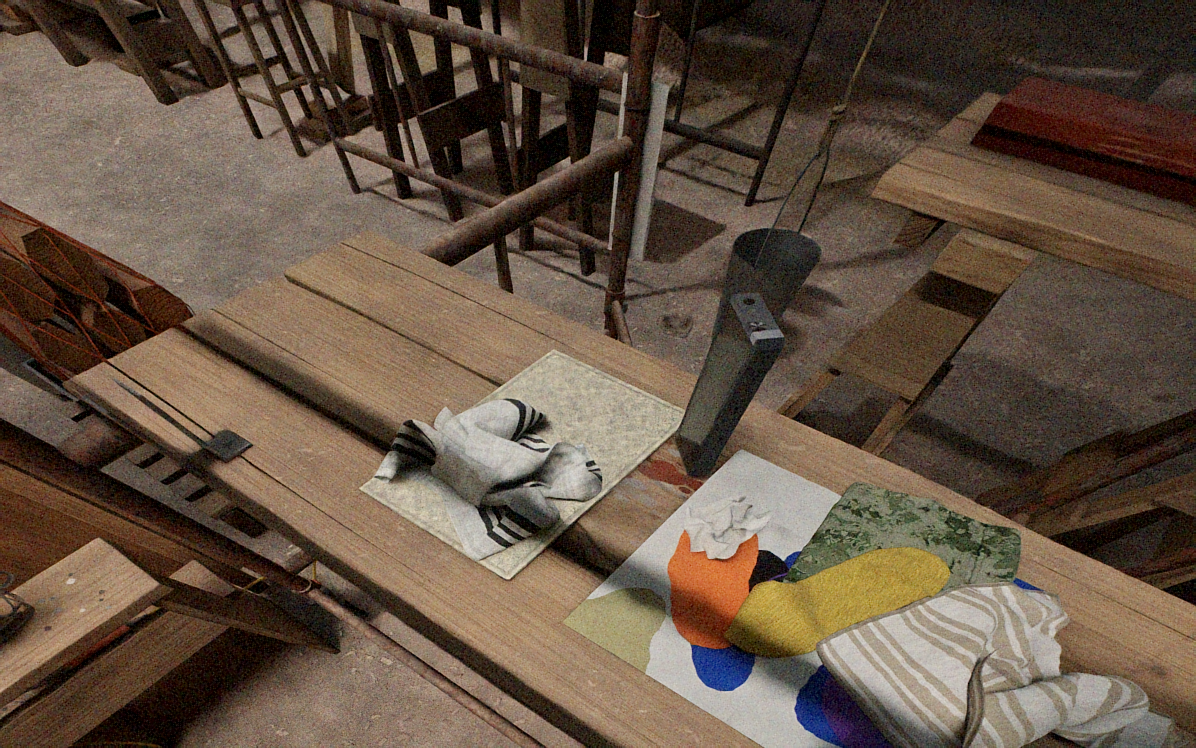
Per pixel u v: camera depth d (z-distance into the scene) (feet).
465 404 1.172
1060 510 2.646
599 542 1.007
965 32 7.470
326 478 1.071
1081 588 0.973
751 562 0.980
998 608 0.863
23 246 1.783
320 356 1.238
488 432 0.967
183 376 1.202
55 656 1.541
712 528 0.993
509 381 1.184
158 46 5.801
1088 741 0.810
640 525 1.027
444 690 2.184
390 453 0.974
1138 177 1.707
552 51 3.130
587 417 1.135
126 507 1.411
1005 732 0.794
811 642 0.878
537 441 1.069
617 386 1.180
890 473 1.094
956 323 2.073
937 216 1.783
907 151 5.823
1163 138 1.611
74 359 2.131
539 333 1.285
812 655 0.899
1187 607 0.957
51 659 1.538
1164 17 7.827
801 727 0.843
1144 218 1.659
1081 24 7.666
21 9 7.069
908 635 0.895
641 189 2.141
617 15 3.600
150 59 5.812
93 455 1.255
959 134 1.901
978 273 1.805
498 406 1.003
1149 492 2.291
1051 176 1.772
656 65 6.592
